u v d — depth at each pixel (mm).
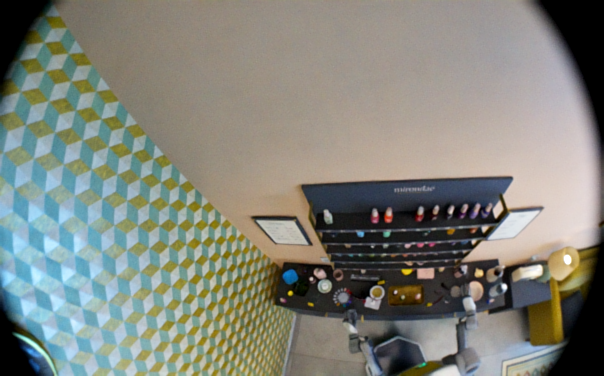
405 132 503
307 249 1314
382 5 274
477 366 489
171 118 602
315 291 1413
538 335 799
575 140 275
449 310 1014
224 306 1067
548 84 231
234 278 1185
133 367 485
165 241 761
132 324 545
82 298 396
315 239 1162
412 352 1333
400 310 1145
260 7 317
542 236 726
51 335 259
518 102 312
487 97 344
